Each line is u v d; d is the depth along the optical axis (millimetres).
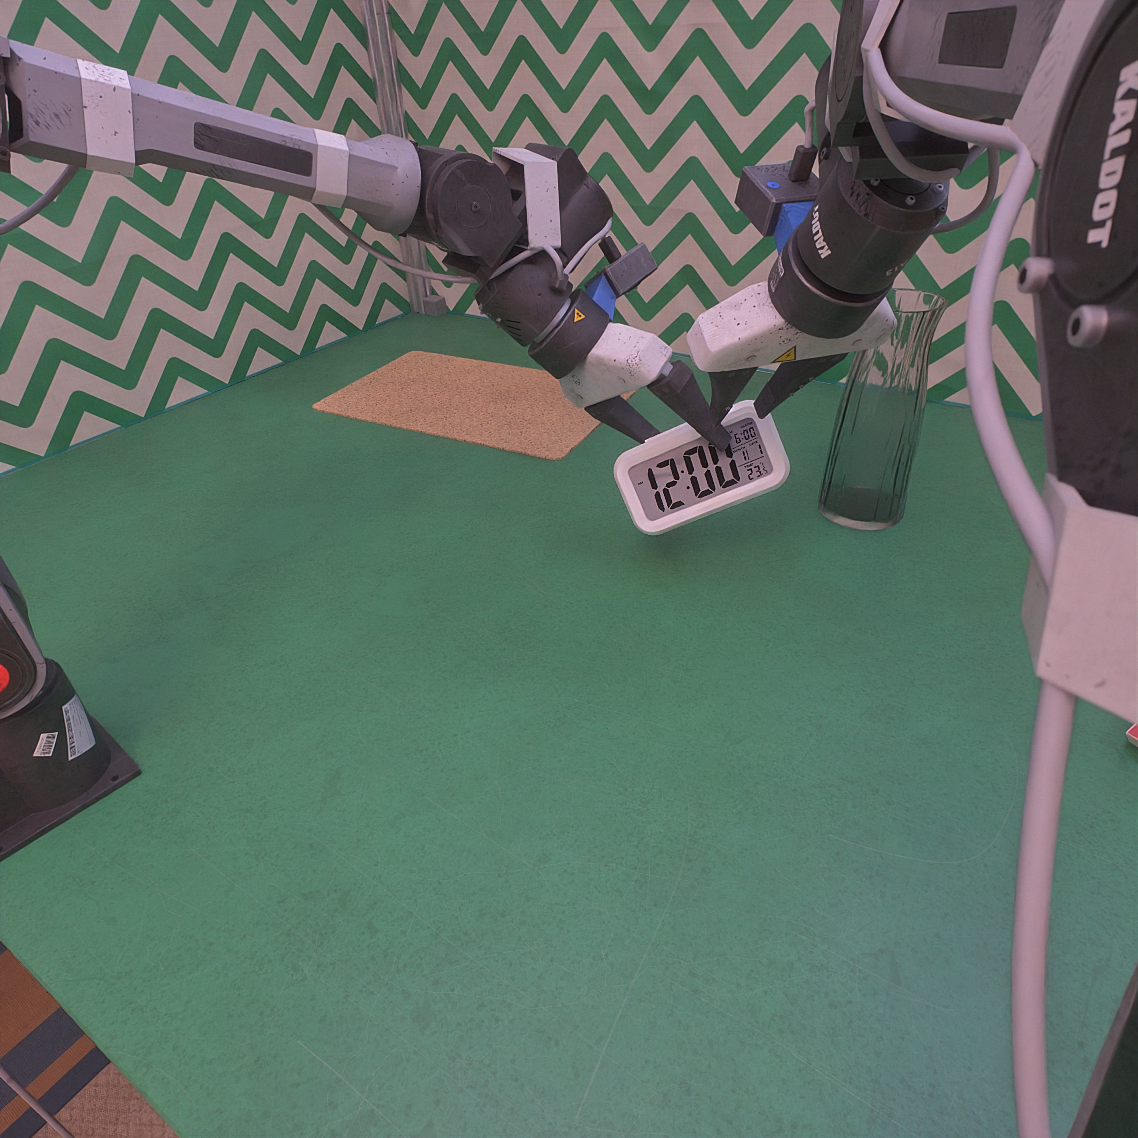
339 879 468
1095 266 119
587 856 472
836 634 624
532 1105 368
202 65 966
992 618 631
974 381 143
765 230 467
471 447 926
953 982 404
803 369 526
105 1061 1063
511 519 790
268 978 422
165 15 918
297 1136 363
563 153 536
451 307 1340
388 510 816
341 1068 385
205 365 1080
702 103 943
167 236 990
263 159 428
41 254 886
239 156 421
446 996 409
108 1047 399
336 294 1222
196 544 779
